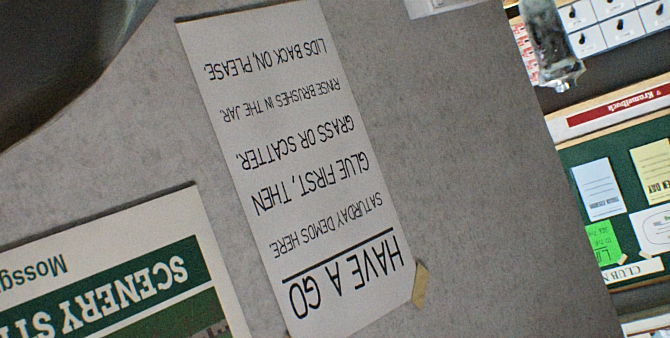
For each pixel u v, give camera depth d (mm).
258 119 1105
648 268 4711
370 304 1154
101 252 921
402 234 1225
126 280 932
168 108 1023
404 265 1213
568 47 3101
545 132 1524
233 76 1095
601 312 1503
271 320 1046
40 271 873
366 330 1141
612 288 4805
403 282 1204
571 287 1463
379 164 1232
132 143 980
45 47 75
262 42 1140
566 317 1434
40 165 903
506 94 1475
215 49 1086
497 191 1394
